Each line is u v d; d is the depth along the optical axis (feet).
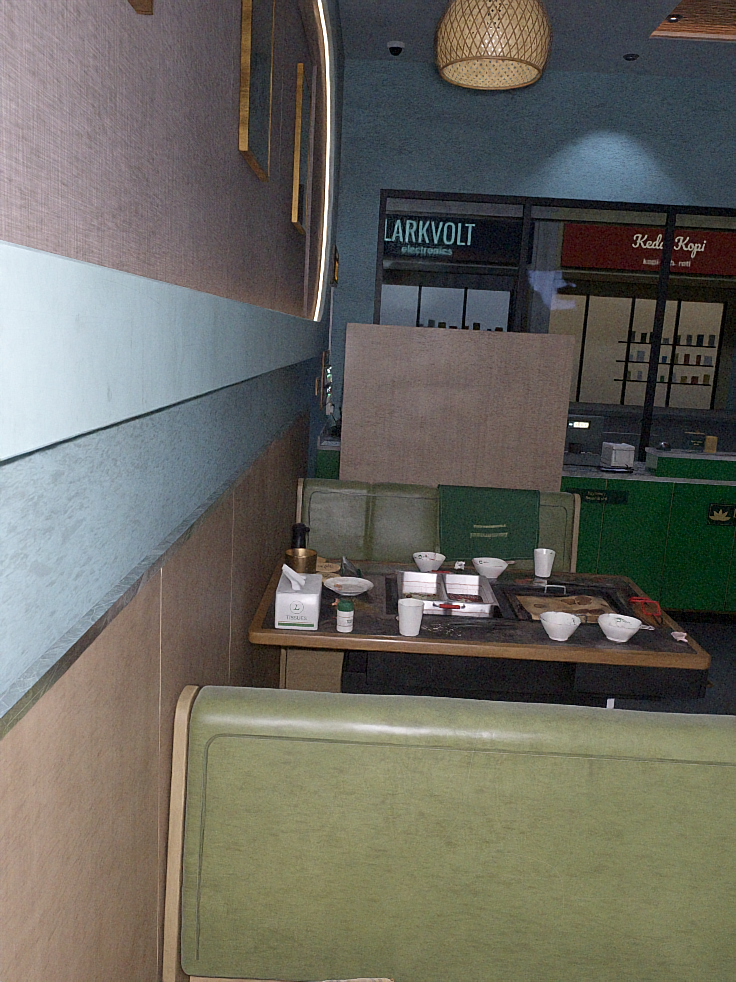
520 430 12.162
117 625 3.532
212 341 4.395
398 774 4.651
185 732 4.660
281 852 4.671
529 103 19.277
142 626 3.939
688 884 4.661
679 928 4.673
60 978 3.067
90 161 3.050
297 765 4.660
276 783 4.664
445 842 4.661
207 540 5.441
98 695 3.326
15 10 2.378
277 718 4.665
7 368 1.960
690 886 4.661
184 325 3.735
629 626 7.799
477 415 12.130
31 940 2.759
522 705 4.857
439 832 4.658
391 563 9.832
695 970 4.724
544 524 11.919
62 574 3.033
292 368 11.074
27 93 2.488
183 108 4.381
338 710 4.708
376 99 19.308
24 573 2.692
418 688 8.222
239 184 6.194
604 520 15.574
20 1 2.407
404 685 7.939
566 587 9.258
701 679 7.419
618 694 7.926
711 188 19.568
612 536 15.629
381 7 16.067
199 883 4.673
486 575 9.410
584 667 7.402
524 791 4.648
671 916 4.668
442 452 12.239
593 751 4.646
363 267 20.017
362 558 12.003
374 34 17.524
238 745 4.652
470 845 4.662
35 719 2.684
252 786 4.664
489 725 4.670
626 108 19.267
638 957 4.714
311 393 14.730
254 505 7.618
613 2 15.230
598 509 15.536
